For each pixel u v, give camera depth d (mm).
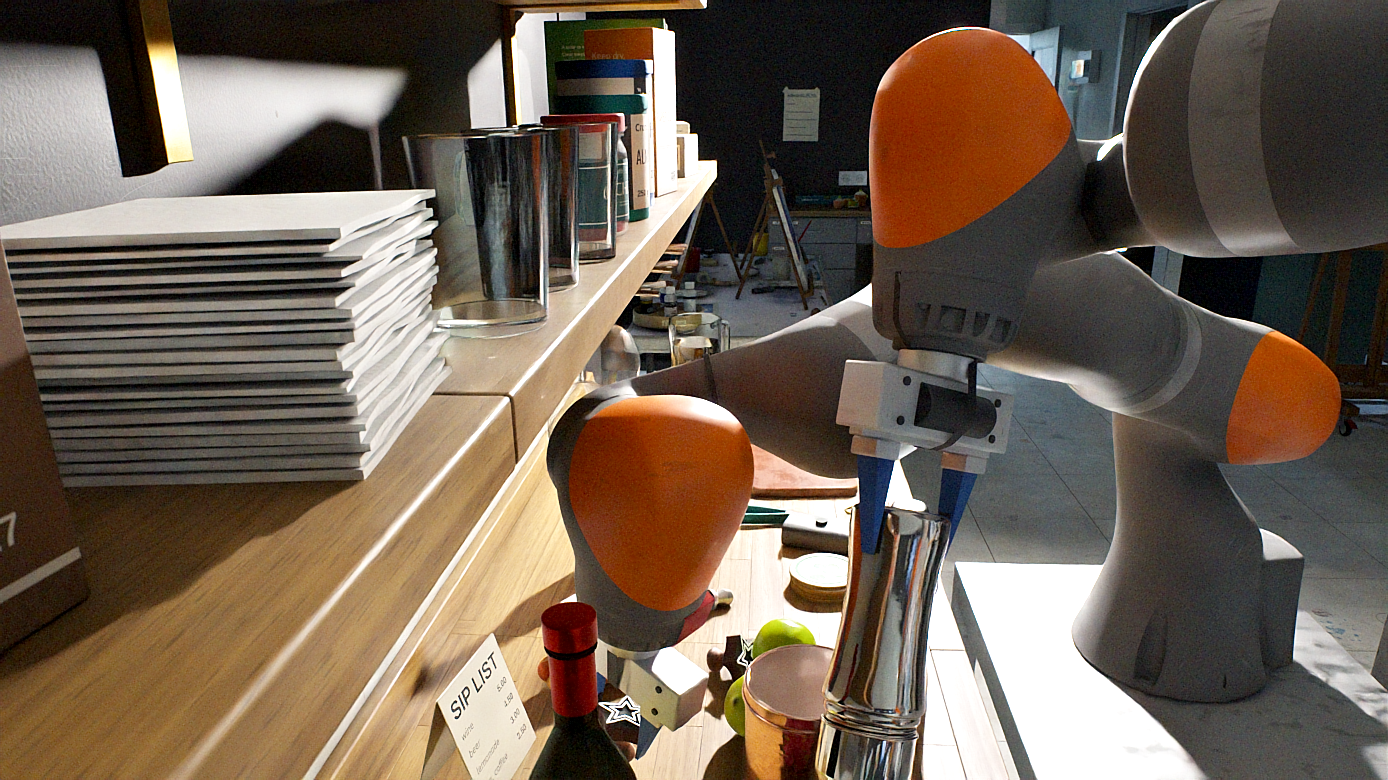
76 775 158
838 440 701
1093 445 4196
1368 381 4453
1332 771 973
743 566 1237
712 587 1185
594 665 558
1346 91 386
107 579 225
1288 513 3470
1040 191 572
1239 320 1049
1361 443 4153
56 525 204
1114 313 734
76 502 271
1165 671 1103
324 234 262
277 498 272
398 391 325
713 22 5395
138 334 268
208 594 218
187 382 277
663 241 889
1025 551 3230
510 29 1335
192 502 270
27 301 273
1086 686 1133
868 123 5508
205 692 181
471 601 1160
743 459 631
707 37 5425
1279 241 446
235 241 262
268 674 188
